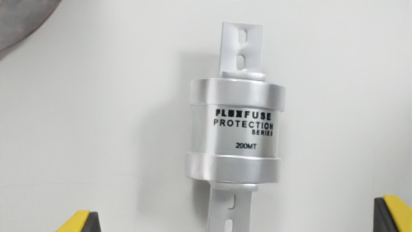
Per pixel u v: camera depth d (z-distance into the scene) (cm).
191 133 18.7
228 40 17.2
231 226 18.7
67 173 18.4
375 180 19.1
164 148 18.7
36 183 18.3
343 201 19.0
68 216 18.4
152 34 18.7
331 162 19.0
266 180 16.2
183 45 18.8
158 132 18.7
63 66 18.5
